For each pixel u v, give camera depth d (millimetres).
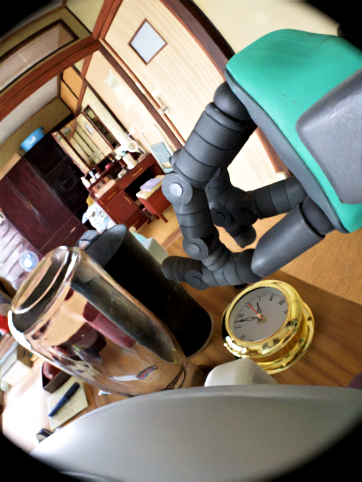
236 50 858
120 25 1097
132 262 253
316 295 273
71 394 374
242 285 358
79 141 2425
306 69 56
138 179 2894
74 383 384
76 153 2434
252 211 140
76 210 3642
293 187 119
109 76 1786
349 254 950
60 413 349
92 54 1606
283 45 60
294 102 62
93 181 2566
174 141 1960
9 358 1904
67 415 337
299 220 91
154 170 2753
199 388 50
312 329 240
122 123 2486
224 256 128
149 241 445
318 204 82
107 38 1302
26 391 1633
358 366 168
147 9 861
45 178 3293
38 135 3116
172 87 1389
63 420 329
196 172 104
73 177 3510
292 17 514
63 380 424
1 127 2599
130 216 2551
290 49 59
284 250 100
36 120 3419
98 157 2576
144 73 1446
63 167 3395
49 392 412
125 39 1211
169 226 2338
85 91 2484
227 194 145
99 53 1544
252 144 1306
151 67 1337
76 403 355
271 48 62
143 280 260
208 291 408
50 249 3562
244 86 68
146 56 1281
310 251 1134
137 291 255
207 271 135
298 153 71
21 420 1314
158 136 2127
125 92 1852
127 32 1132
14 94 1203
